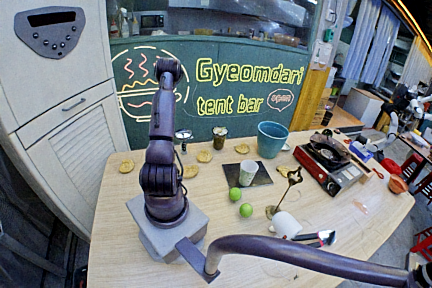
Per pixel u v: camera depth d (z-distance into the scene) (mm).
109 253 475
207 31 1302
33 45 347
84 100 629
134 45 1120
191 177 799
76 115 638
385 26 1588
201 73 1414
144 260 479
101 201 640
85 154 740
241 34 3930
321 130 1301
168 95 391
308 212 668
